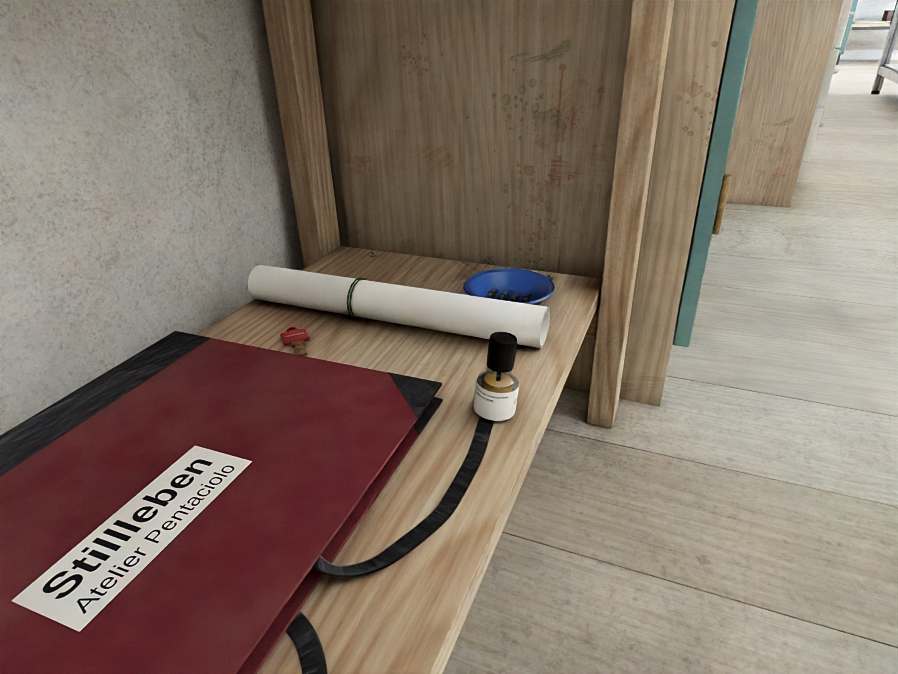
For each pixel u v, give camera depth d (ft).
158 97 1.729
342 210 2.450
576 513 1.819
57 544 0.988
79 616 0.864
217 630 0.839
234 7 1.943
